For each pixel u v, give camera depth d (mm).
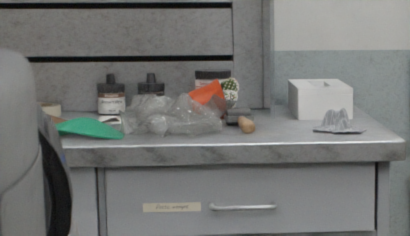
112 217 2112
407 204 2819
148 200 2113
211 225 2138
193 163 2077
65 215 682
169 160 2070
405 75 2745
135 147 2058
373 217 2173
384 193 2185
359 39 2711
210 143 2077
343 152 2106
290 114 2521
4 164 460
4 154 460
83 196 2097
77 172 2085
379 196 2186
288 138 2142
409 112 2766
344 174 2147
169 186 2112
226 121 2299
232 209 2096
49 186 676
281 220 2152
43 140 671
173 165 2077
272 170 2128
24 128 503
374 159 2116
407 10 2709
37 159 545
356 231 2196
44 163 672
